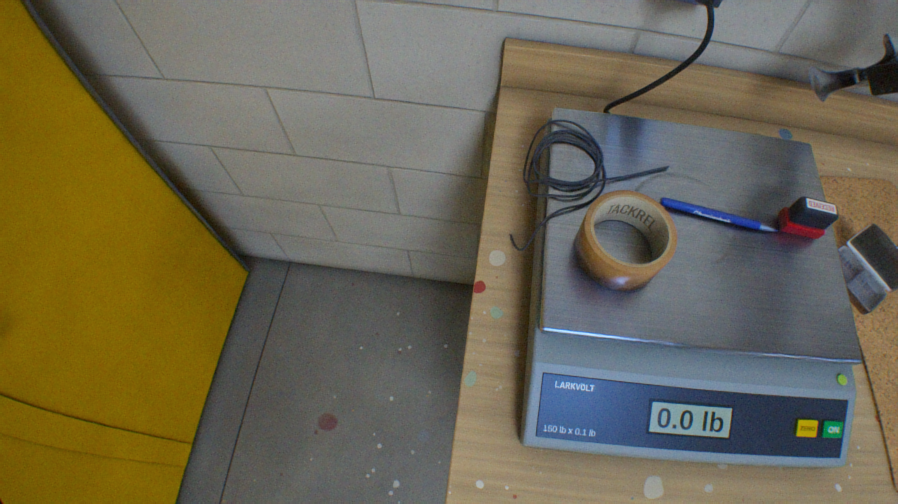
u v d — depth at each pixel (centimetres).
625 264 45.3
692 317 48.3
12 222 62.9
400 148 95.1
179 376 112.4
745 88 68.9
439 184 105.0
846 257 62.4
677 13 62.0
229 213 129.0
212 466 124.3
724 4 59.8
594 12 63.6
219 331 130.3
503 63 70.5
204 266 119.8
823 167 70.8
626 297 49.0
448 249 133.5
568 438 46.8
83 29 73.4
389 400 136.3
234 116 91.5
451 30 68.9
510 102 73.2
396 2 65.6
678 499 48.1
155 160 108.8
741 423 46.9
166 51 77.3
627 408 47.0
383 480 126.1
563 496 47.9
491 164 67.4
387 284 153.1
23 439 65.4
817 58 64.6
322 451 128.6
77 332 78.6
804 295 50.1
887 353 56.3
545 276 49.7
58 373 74.2
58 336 74.1
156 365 103.0
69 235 75.2
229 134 96.9
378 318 147.6
